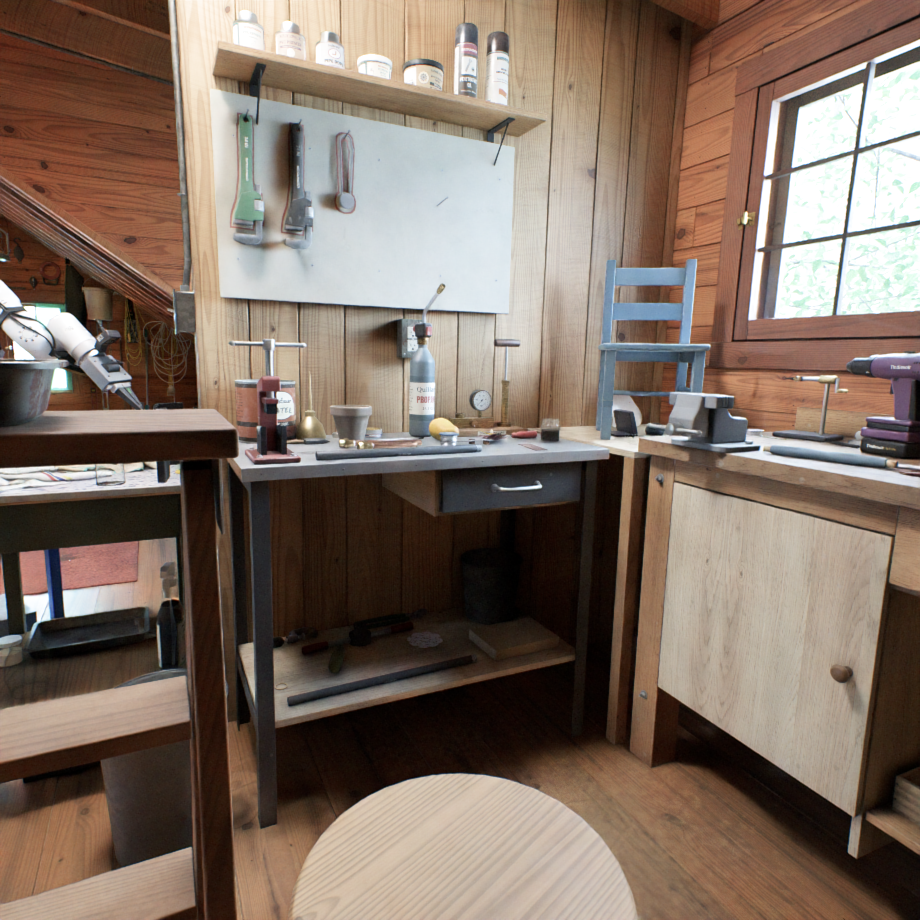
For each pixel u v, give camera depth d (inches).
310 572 76.28
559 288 84.76
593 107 82.47
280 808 61.15
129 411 20.03
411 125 72.72
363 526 78.25
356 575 78.93
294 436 68.04
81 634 73.72
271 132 65.40
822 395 72.91
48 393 17.66
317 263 69.45
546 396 86.70
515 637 73.09
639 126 85.95
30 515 55.84
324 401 73.58
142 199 136.46
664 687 65.56
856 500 46.69
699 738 73.92
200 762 16.57
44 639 72.41
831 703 49.29
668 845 57.69
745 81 79.18
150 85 133.87
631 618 70.04
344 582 78.38
